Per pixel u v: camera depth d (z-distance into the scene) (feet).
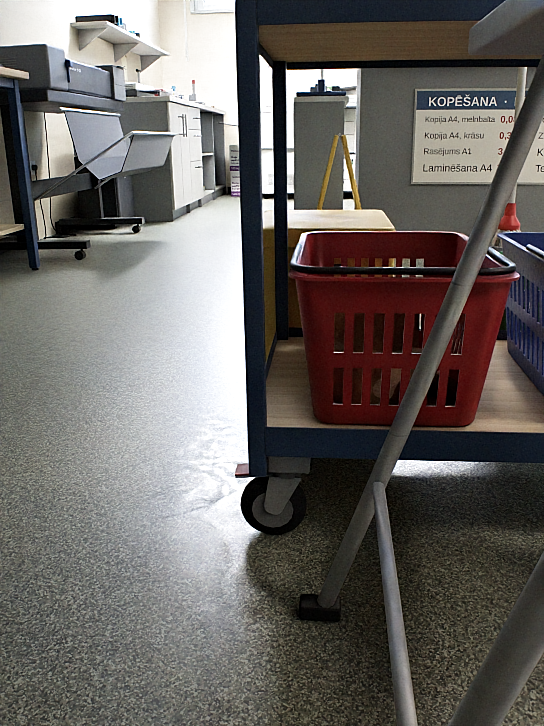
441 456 2.766
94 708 2.153
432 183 9.953
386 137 9.803
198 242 12.251
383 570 1.829
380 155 9.901
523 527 3.138
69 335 6.458
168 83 22.314
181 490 3.547
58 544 3.073
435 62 3.642
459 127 9.635
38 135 12.935
